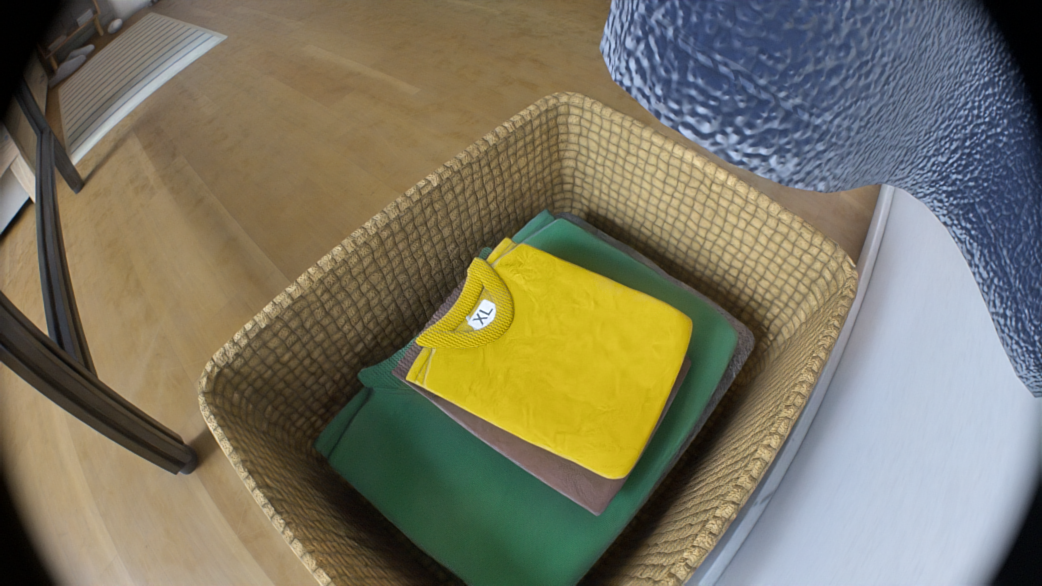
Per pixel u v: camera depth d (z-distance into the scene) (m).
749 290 0.450
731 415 0.475
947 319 0.227
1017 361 0.090
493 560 0.314
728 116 0.075
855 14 0.053
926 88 0.074
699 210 0.438
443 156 0.745
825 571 0.200
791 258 0.390
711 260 0.465
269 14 1.178
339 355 0.421
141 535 0.434
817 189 0.086
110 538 0.424
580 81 0.844
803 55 0.061
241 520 0.460
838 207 0.673
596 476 0.320
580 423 0.328
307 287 0.355
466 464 0.360
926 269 0.314
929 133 0.091
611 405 0.336
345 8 1.113
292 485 0.324
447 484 0.349
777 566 0.271
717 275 0.471
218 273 0.648
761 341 0.477
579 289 0.386
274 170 0.759
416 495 0.344
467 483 0.350
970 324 0.188
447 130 0.779
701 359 0.389
